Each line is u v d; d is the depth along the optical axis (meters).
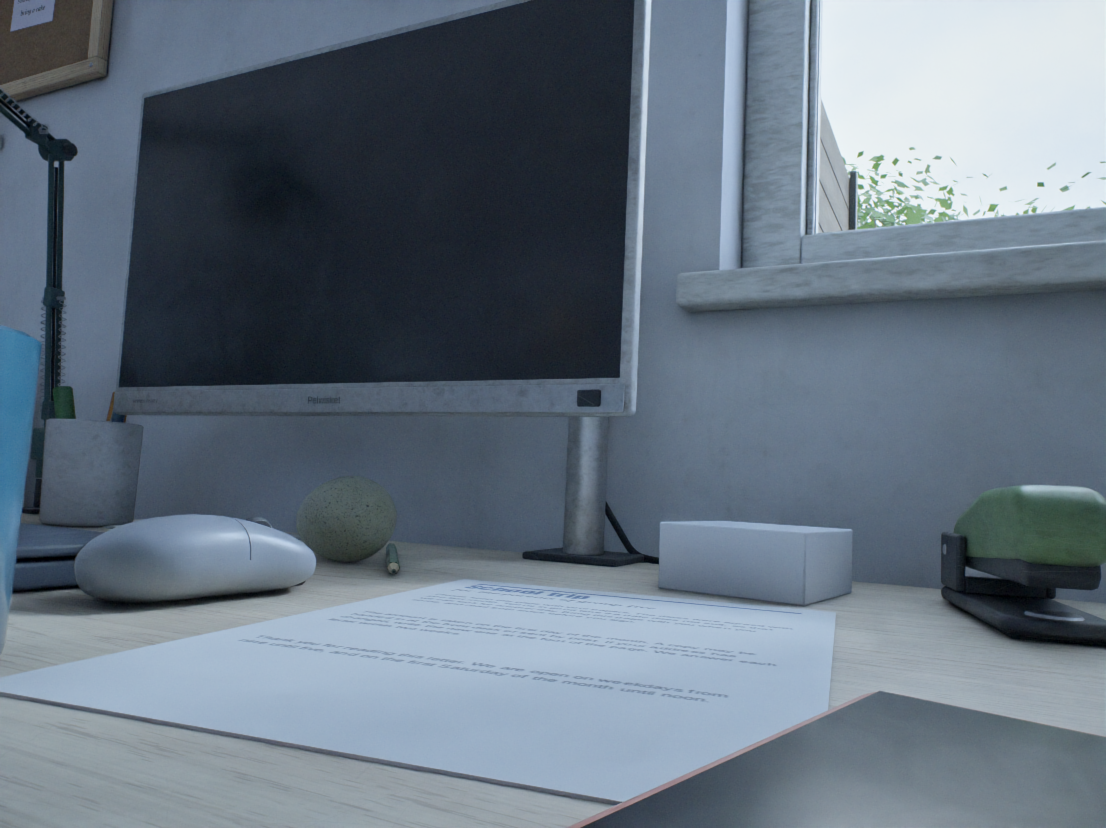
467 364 0.623
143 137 0.818
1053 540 0.361
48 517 0.775
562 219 0.598
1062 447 0.615
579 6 0.608
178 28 1.115
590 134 0.594
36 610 0.330
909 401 0.665
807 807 0.129
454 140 0.648
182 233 0.779
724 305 0.716
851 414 0.684
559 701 0.223
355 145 0.693
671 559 0.494
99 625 0.305
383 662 0.260
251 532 0.381
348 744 0.179
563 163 0.602
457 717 0.204
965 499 0.640
